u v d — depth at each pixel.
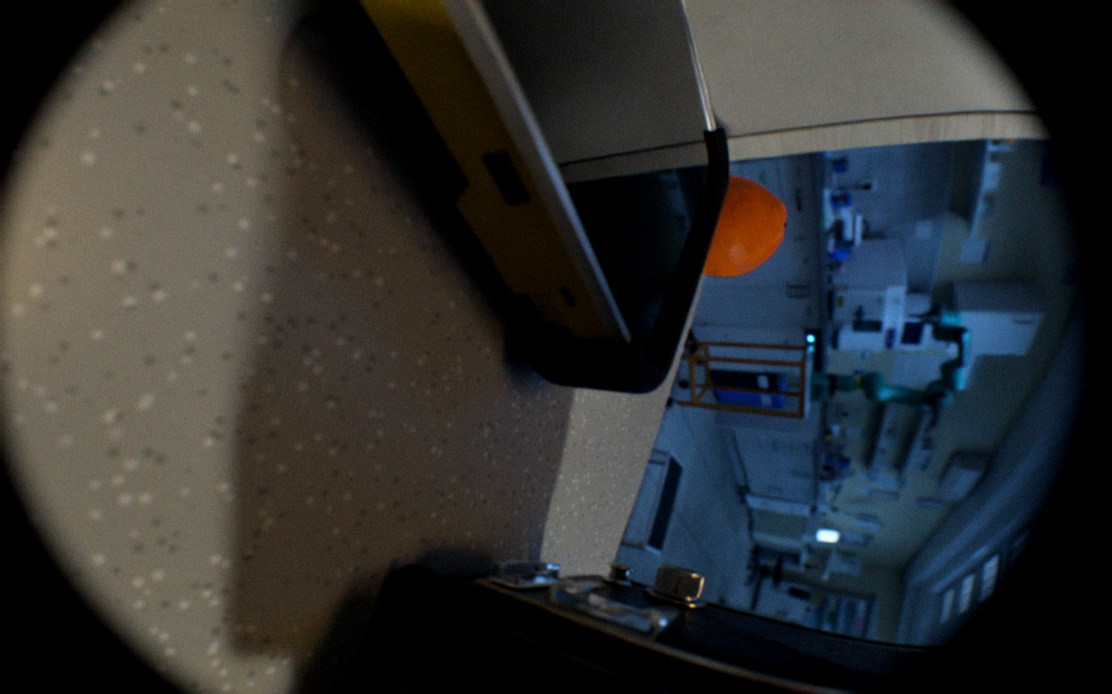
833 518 6.635
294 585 0.081
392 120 0.097
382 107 0.094
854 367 3.738
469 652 0.069
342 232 0.089
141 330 0.062
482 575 0.125
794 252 2.350
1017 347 2.544
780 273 2.500
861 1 0.185
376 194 0.095
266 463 0.077
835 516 6.543
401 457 0.102
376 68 0.092
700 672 0.065
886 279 2.418
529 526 0.145
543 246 0.097
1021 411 3.359
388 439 0.099
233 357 0.073
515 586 0.093
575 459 0.168
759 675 0.064
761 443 4.278
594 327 0.113
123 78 0.056
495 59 0.067
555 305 0.112
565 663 0.062
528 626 0.080
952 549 5.083
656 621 0.075
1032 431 3.081
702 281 0.301
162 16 0.059
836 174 2.471
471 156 0.085
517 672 0.065
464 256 0.117
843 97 0.226
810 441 3.931
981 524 4.289
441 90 0.076
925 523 5.719
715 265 0.237
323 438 0.087
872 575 7.804
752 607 7.951
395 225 0.099
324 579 0.086
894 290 2.390
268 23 0.073
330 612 0.087
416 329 0.105
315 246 0.084
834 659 0.080
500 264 0.109
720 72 0.240
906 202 2.431
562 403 0.159
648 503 2.900
